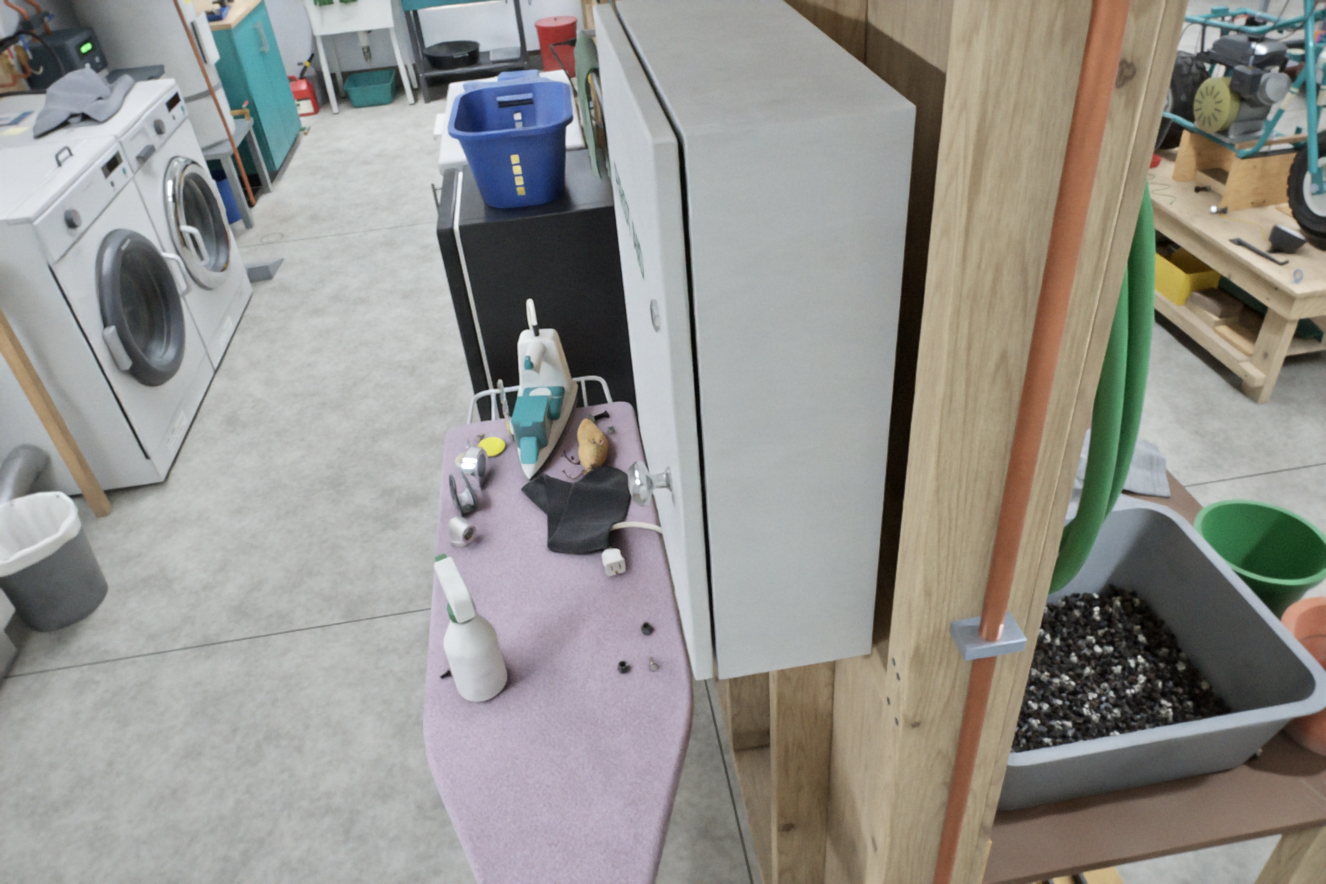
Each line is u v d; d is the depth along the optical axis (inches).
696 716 86.69
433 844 78.27
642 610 52.11
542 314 109.15
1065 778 39.85
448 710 47.54
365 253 177.91
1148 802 41.48
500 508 60.26
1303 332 120.22
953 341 20.31
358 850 78.34
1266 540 49.34
